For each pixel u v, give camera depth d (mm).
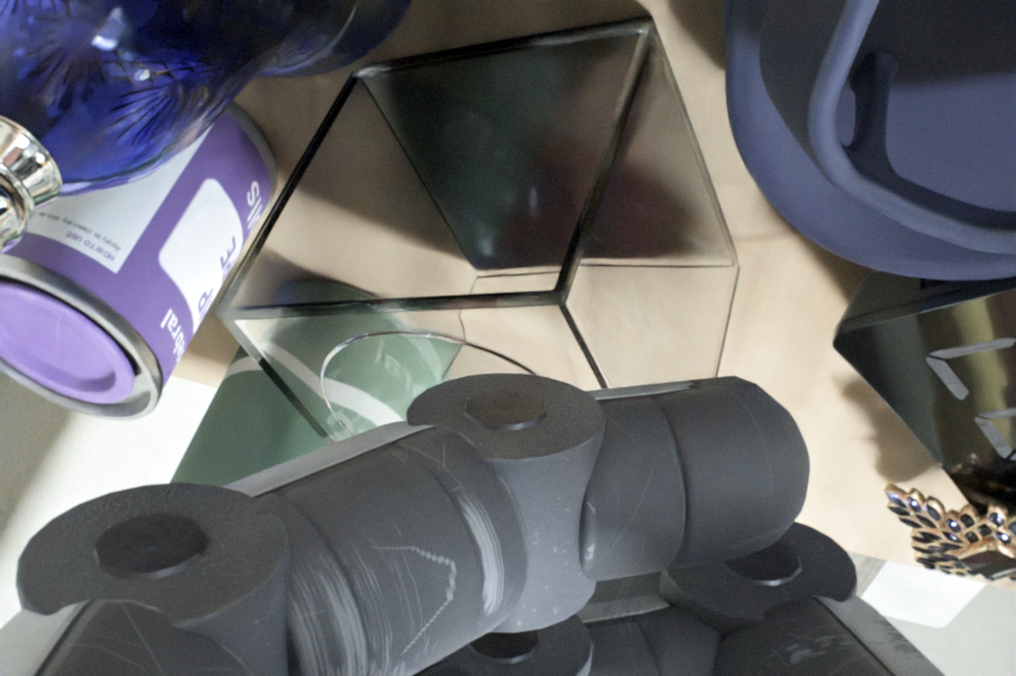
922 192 160
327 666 91
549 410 116
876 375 247
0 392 329
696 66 233
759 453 117
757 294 286
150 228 256
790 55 143
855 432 322
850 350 241
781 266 275
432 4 239
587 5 228
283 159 296
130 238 251
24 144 173
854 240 209
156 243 256
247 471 302
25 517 358
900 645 123
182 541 89
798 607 128
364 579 94
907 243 207
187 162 268
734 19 178
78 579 84
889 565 1384
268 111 282
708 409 119
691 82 237
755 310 291
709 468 115
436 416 115
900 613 1483
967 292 216
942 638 1696
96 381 275
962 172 193
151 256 255
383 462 103
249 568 86
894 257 209
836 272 271
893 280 233
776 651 123
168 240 259
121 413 280
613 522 112
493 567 103
